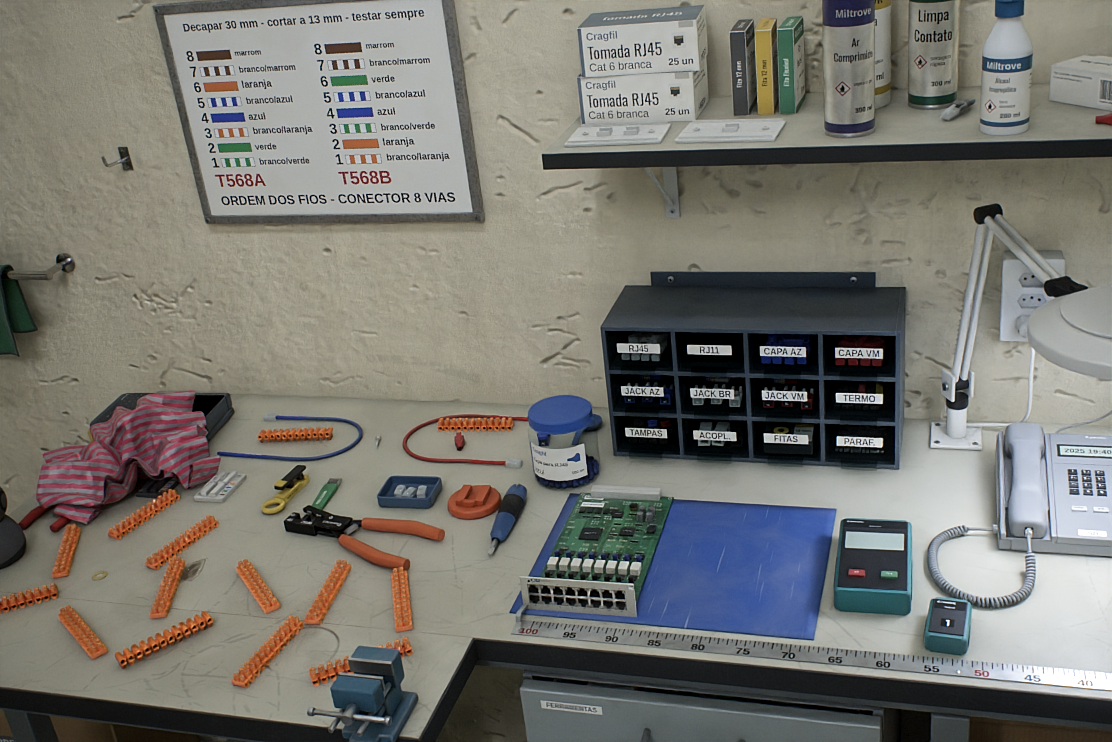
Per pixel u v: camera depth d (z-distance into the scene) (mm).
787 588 1478
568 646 1430
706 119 1582
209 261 2040
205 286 2064
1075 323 1316
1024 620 1382
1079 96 1451
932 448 1731
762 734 1413
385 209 1892
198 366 2144
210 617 1533
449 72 1765
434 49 1756
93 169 2023
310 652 1472
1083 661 1312
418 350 2003
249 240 2000
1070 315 1334
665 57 1559
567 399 1758
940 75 1489
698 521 1628
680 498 1687
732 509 1644
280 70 1837
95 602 1617
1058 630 1361
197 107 1904
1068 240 1639
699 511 1649
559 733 1501
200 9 1827
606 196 1794
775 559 1533
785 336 1721
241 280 2039
